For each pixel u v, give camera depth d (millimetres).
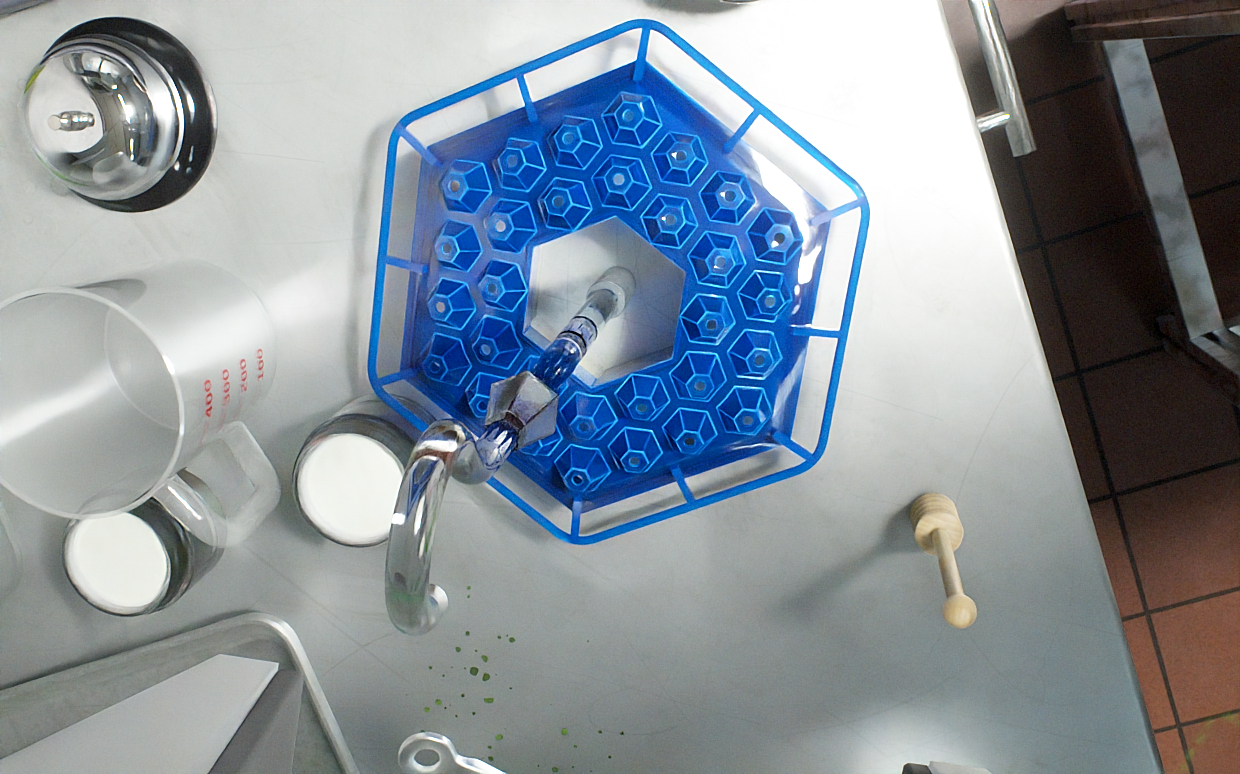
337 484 553
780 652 597
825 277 553
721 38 535
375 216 570
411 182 565
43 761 70
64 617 638
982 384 556
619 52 541
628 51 540
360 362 587
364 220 571
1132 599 1510
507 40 545
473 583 607
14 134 581
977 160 534
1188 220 1267
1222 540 1481
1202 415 1449
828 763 608
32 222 590
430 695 624
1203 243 1404
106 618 636
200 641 605
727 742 611
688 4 533
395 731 631
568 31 541
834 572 585
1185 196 1262
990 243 541
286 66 559
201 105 558
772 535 584
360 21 550
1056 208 1414
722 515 584
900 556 579
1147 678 1531
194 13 558
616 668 609
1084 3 1246
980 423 560
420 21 547
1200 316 1288
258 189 574
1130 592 1508
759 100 539
